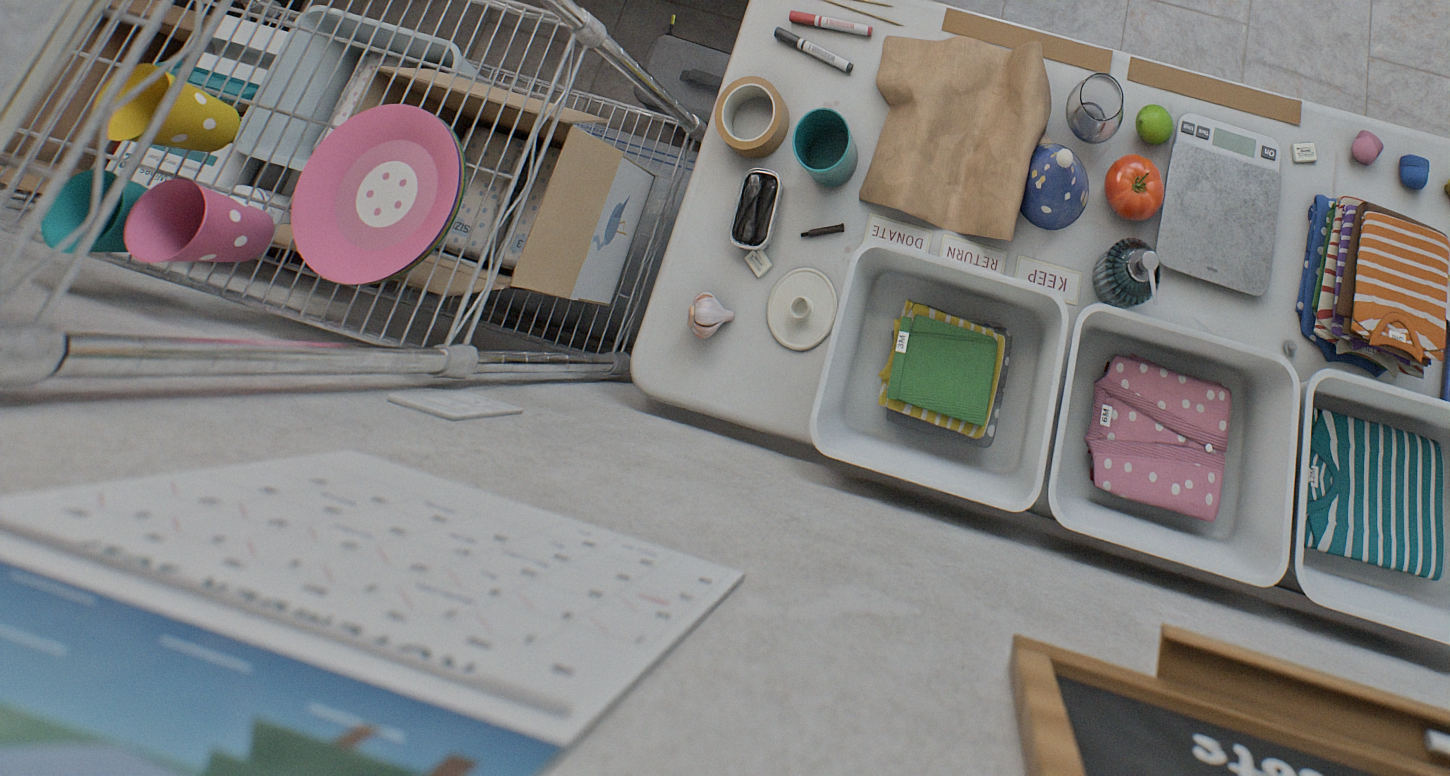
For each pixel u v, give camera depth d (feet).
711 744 0.992
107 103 1.462
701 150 3.538
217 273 3.626
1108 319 3.072
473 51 6.209
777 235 3.430
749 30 3.734
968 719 1.277
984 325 3.215
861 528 2.354
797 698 1.178
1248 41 6.455
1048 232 3.473
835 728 1.122
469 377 2.911
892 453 2.964
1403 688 2.339
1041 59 3.524
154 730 0.724
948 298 3.354
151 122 1.550
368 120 2.709
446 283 2.787
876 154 3.503
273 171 3.896
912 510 2.850
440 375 2.532
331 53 4.048
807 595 1.637
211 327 2.494
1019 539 2.894
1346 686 1.533
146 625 0.874
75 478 1.206
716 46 6.286
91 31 2.870
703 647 1.256
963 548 2.484
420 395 2.322
